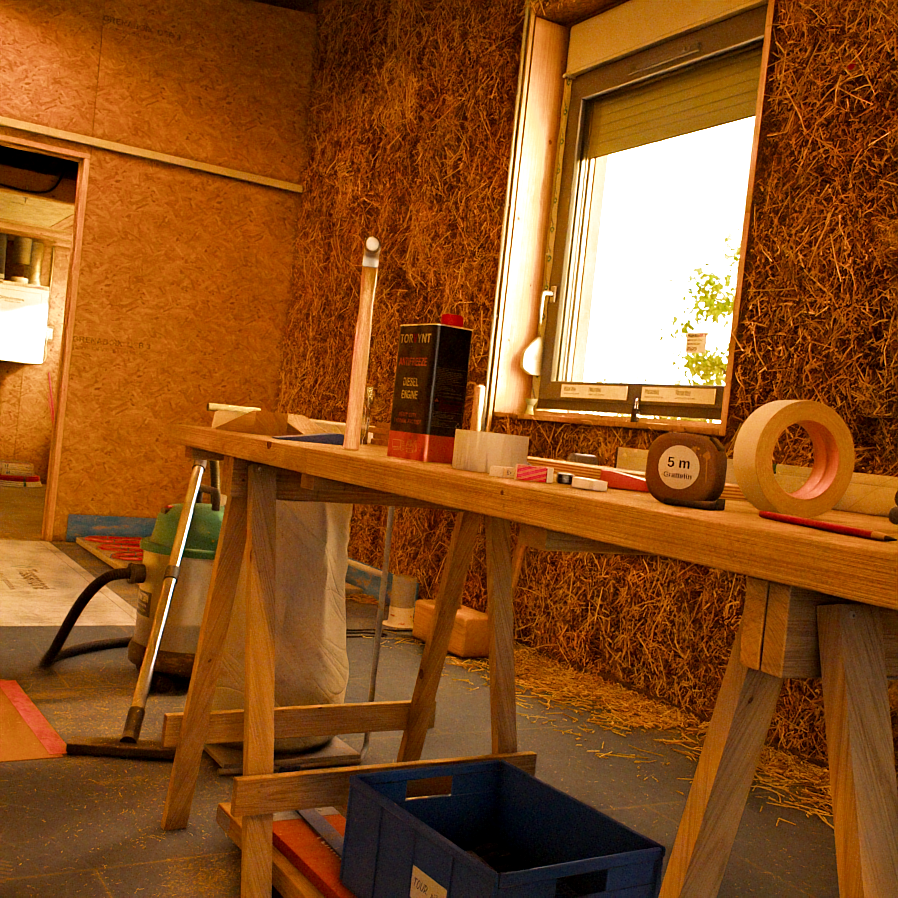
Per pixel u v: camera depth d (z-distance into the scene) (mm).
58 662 3300
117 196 5913
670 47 3941
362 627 4348
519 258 4441
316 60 6407
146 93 5956
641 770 2826
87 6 5775
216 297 6226
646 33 4017
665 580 3517
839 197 3027
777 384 3136
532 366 4418
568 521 1038
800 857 2330
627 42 4110
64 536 5888
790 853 2347
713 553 871
